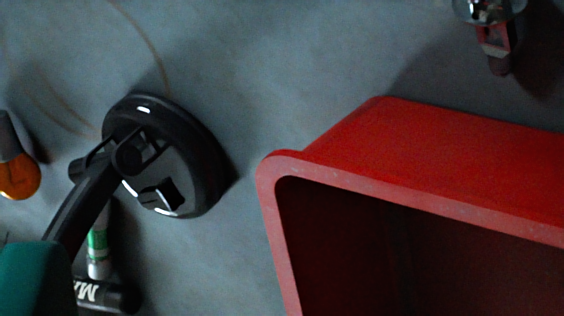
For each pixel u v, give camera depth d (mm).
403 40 487
